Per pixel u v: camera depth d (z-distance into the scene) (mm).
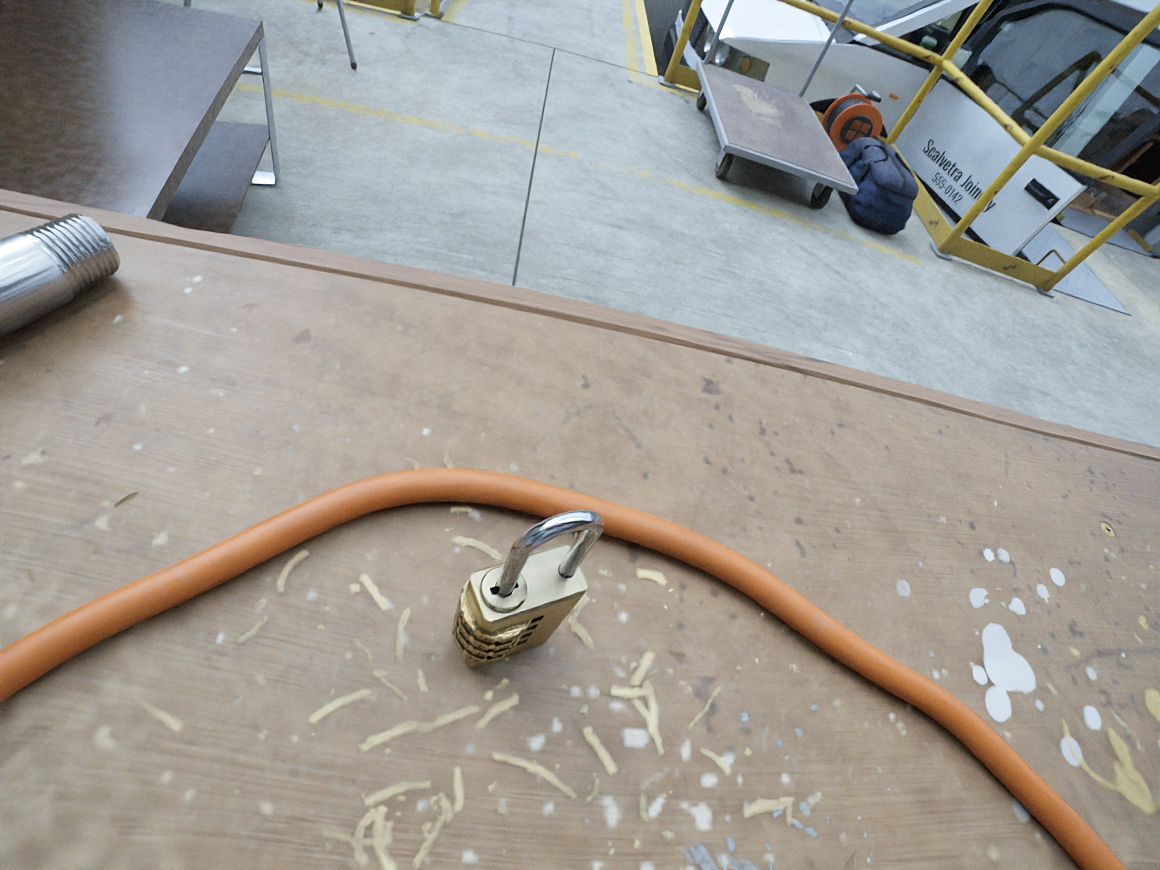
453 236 1625
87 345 151
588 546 98
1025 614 181
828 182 2141
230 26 1206
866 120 2565
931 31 4048
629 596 151
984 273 2495
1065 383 2108
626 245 1808
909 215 2304
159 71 1030
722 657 147
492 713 125
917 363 1872
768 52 2926
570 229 1784
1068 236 3220
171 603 115
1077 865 135
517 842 111
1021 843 135
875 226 2351
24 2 1052
